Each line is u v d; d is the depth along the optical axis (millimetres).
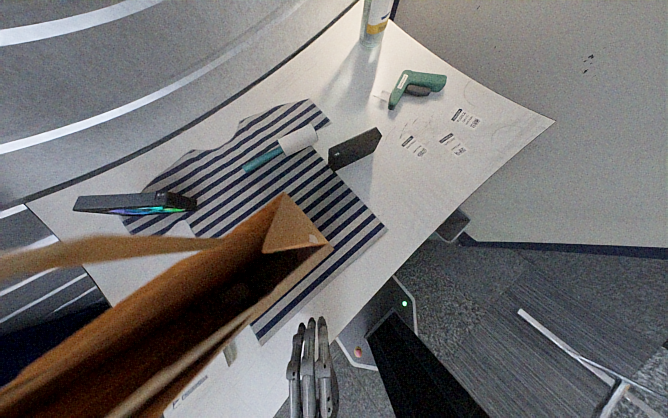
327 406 211
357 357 868
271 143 442
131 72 349
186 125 454
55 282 593
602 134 521
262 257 310
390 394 586
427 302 1154
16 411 125
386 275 361
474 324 1127
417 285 1179
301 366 215
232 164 428
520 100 555
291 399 214
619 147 524
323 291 355
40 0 285
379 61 503
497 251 1231
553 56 486
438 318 1132
